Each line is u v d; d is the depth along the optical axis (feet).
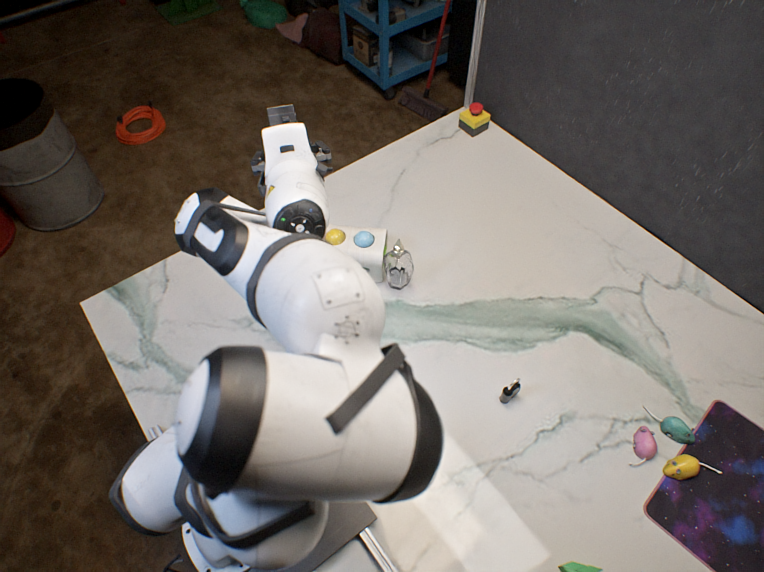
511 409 3.558
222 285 4.195
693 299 4.079
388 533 3.105
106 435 5.953
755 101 3.299
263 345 3.868
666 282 4.178
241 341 3.889
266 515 1.351
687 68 3.533
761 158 3.436
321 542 3.000
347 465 1.235
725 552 3.020
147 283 4.213
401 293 4.135
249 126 9.253
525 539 3.079
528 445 3.411
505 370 3.732
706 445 3.394
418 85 9.946
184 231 2.115
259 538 1.326
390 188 4.835
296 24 10.897
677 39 3.499
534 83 4.707
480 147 5.168
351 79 10.082
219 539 1.335
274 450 1.155
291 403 1.184
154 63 10.486
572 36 4.125
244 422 1.123
